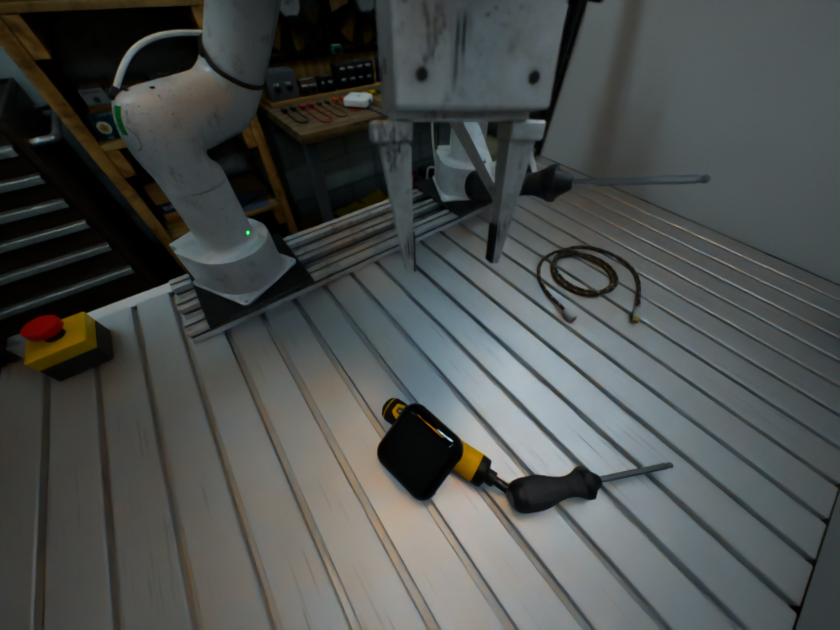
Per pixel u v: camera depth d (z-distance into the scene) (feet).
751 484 1.209
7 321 3.298
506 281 1.976
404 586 0.999
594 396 1.443
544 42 0.535
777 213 2.048
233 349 1.619
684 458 1.295
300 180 5.995
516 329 1.697
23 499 1.140
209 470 1.213
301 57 4.271
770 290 1.931
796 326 1.741
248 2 1.026
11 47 2.478
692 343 1.653
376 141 0.606
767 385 1.495
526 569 1.030
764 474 1.248
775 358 1.598
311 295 1.843
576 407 1.410
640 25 2.155
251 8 1.043
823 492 1.195
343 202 6.922
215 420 1.345
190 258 1.500
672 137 2.297
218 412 1.366
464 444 1.196
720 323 1.748
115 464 1.222
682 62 2.075
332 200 6.715
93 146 3.092
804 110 1.773
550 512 1.138
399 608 0.964
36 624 0.939
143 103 1.054
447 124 7.407
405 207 0.696
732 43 1.869
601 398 1.437
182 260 1.552
